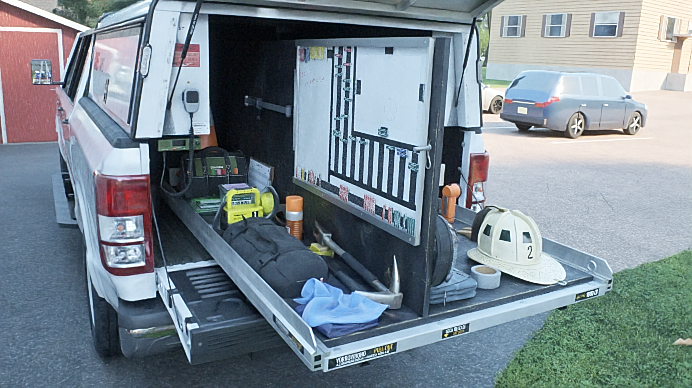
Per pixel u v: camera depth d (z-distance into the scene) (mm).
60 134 5974
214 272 2253
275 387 2983
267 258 1768
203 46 2152
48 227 5455
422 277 1586
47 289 4049
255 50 2620
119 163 2052
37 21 9906
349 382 3060
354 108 1826
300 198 2102
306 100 2144
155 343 2175
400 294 1639
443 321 1628
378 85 1688
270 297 1633
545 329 3762
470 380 3122
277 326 1578
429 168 1517
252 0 2035
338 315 1528
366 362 1547
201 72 2171
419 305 1610
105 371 3048
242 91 2830
